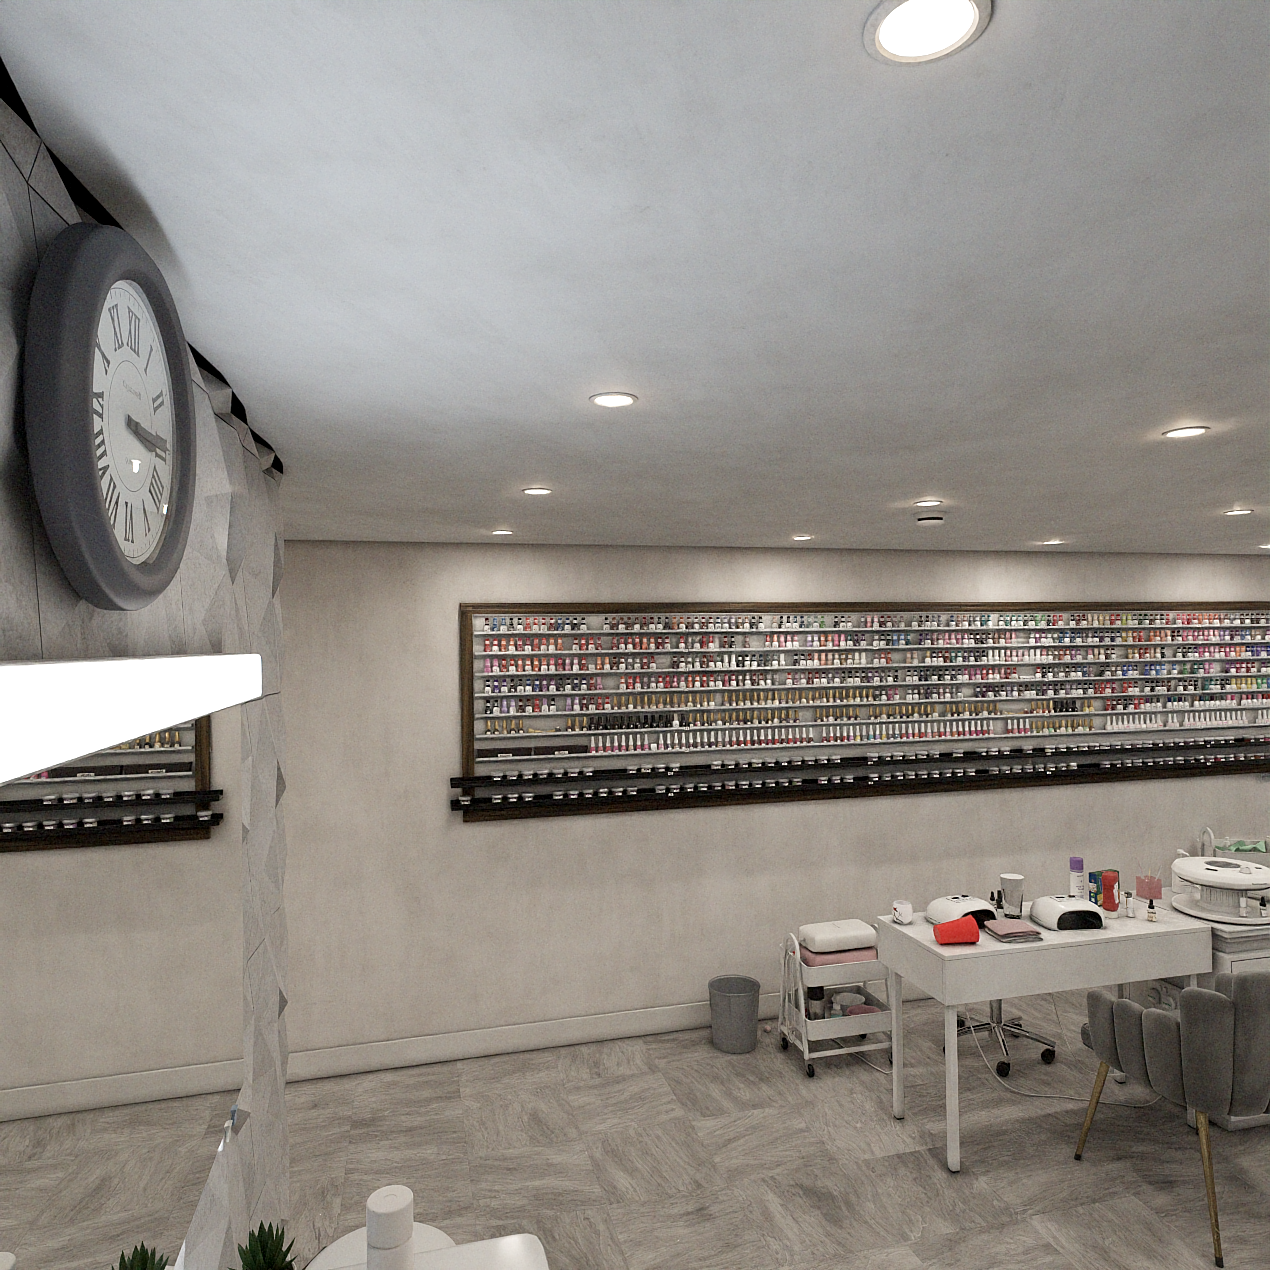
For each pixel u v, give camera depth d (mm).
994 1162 3108
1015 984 3076
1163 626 4857
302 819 3779
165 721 935
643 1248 2690
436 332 1303
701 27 667
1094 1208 2856
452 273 1098
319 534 3604
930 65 715
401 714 3886
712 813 4247
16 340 727
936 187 907
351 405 1690
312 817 3789
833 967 3751
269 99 748
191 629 1343
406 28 664
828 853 4399
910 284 1152
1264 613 5097
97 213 939
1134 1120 3370
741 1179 3025
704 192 909
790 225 984
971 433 1990
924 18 659
